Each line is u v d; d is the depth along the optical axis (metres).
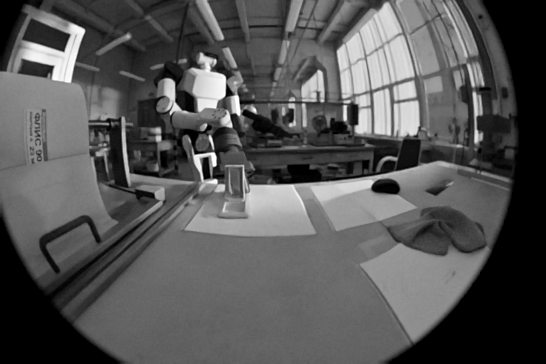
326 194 0.382
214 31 2.437
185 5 2.954
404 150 1.098
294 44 5.401
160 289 0.096
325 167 2.765
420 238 0.110
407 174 0.400
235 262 0.169
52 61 0.523
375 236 0.173
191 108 0.785
